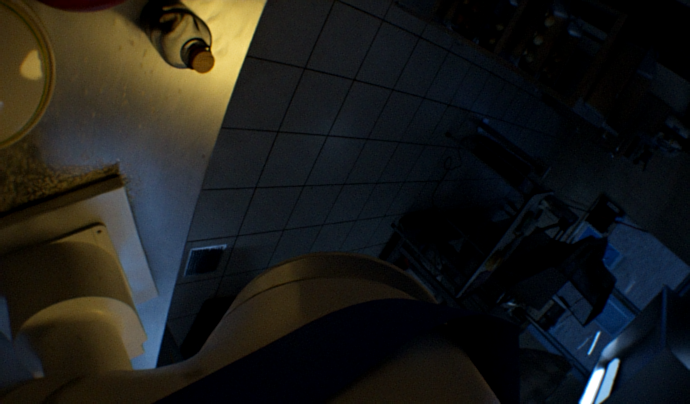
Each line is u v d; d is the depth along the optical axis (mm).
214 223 1821
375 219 2790
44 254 314
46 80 212
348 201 2424
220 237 1909
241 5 333
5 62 184
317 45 1550
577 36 1608
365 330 61
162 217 428
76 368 269
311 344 59
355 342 57
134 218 403
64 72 270
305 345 59
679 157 3965
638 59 1068
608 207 4615
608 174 4609
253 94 1512
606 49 1080
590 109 1210
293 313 75
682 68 1521
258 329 72
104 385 59
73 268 316
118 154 346
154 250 450
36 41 194
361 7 1556
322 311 74
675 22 1105
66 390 57
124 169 360
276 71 1511
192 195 437
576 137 4890
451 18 1521
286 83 1579
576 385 4856
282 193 1995
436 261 3357
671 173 4042
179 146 386
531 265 3458
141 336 380
